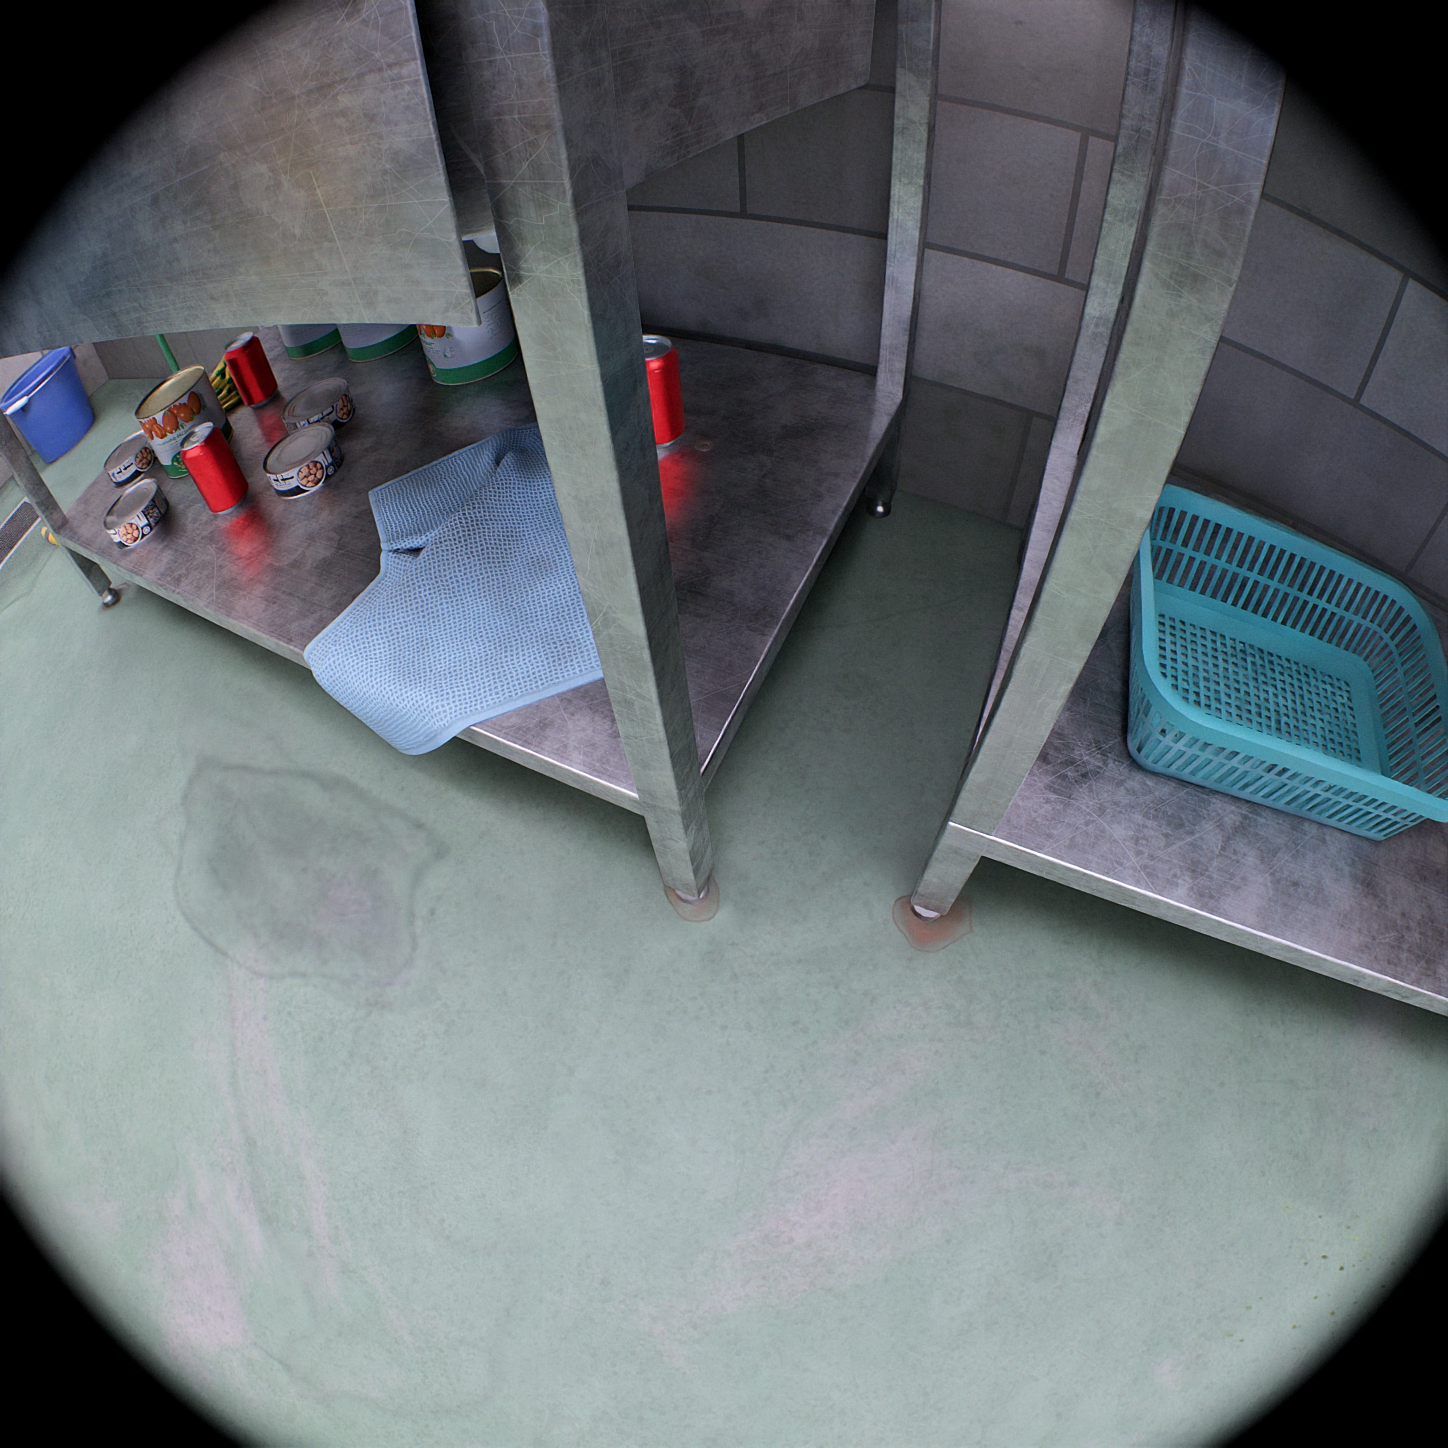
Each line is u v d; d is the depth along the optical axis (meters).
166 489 0.908
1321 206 0.468
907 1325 0.529
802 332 0.941
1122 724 0.616
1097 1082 0.642
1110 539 0.319
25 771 0.890
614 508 0.339
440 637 0.694
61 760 0.898
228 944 0.744
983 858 0.782
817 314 0.909
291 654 0.717
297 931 0.756
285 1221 0.574
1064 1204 0.579
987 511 1.053
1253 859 0.538
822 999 0.711
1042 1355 0.493
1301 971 0.673
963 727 0.871
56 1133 0.583
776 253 0.853
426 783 0.856
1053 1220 0.571
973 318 0.818
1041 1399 0.465
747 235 0.845
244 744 0.898
